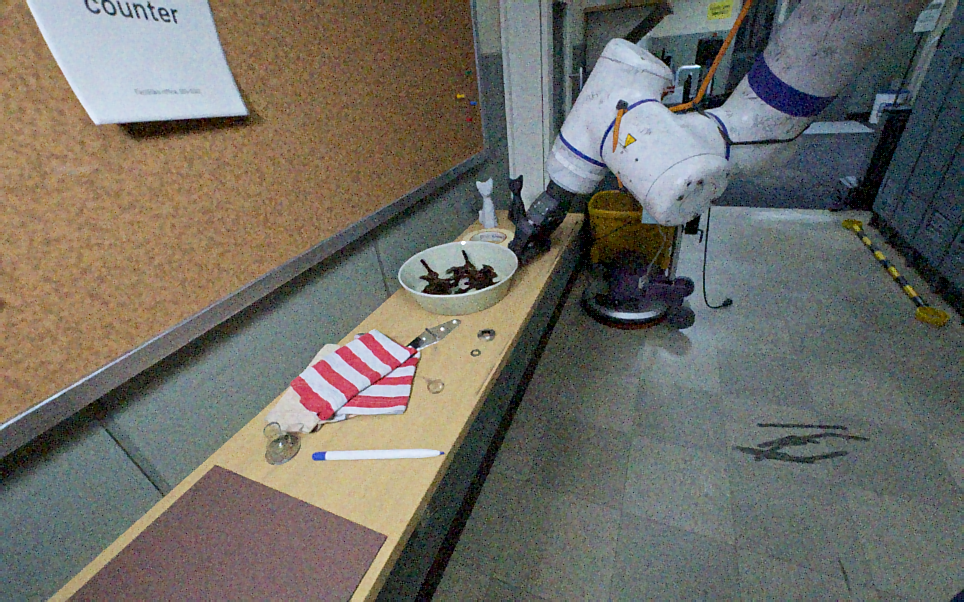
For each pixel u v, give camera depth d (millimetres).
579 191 628
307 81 497
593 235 2376
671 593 1029
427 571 1029
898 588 994
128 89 332
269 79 450
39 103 290
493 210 951
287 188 490
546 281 731
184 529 379
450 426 459
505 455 1428
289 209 496
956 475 1219
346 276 620
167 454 413
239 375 476
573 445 1438
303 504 389
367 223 623
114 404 365
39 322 305
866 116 5435
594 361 1808
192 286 403
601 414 1546
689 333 1915
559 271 2012
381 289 705
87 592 338
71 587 346
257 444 463
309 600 318
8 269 287
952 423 1372
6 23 272
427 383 524
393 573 870
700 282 2296
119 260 346
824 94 442
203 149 396
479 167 1007
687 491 1254
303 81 491
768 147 508
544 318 1846
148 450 396
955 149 1950
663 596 1025
